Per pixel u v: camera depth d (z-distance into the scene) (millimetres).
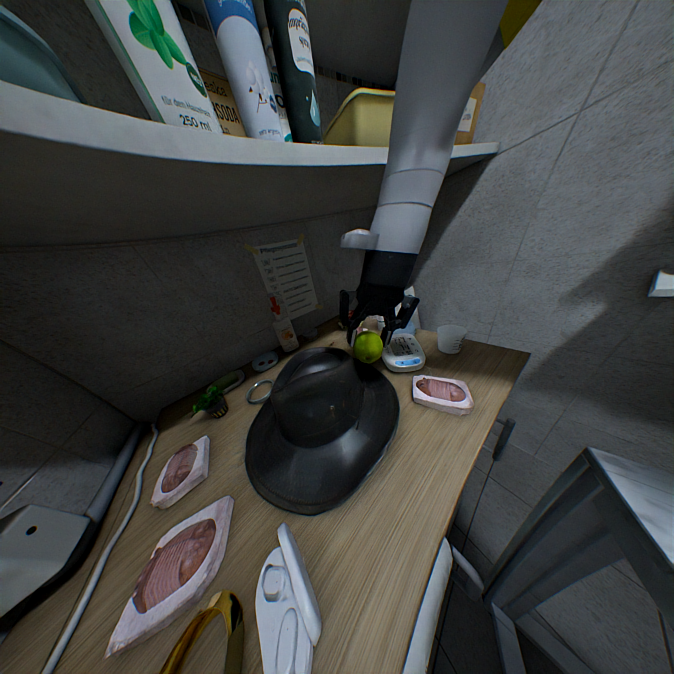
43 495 312
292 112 286
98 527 310
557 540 315
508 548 454
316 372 290
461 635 626
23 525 236
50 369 409
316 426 284
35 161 167
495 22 141
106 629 225
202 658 191
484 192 634
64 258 381
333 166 278
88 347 427
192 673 188
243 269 561
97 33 360
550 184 546
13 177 183
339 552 211
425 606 315
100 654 215
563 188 535
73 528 264
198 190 245
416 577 190
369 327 668
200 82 222
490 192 624
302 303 726
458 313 859
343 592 192
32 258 366
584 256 556
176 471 312
